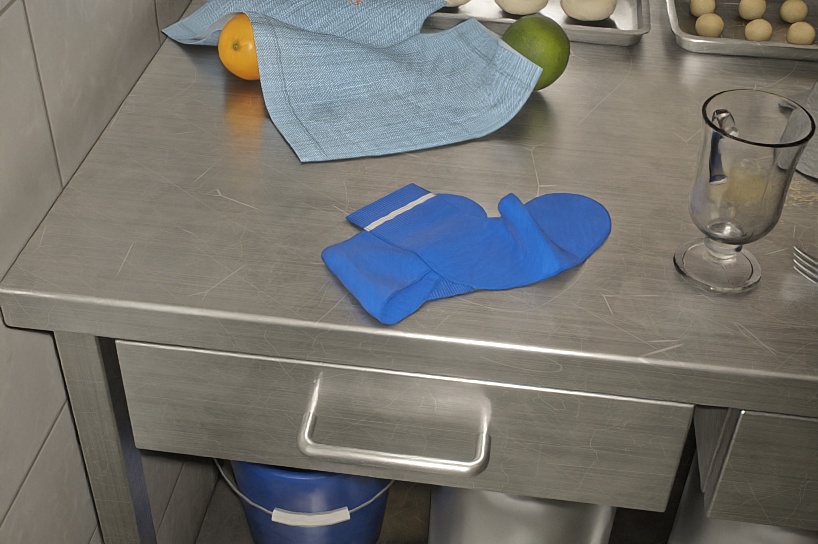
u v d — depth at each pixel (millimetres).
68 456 1084
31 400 980
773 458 806
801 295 819
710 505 850
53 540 1068
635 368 762
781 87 1079
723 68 1108
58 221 865
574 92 1058
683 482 1521
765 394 761
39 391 996
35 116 927
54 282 804
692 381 763
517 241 847
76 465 1109
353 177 928
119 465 958
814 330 788
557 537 1194
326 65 1036
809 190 934
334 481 1212
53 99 960
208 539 1419
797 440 791
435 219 874
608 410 797
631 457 826
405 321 782
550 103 1040
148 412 867
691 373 758
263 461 887
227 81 1054
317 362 808
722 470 823
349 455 810
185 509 1556
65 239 846
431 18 1145
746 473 821
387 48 1112
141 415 870
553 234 867
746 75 1097
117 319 799
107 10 1063
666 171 951
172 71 1067
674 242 868
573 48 1133
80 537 1143
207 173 926
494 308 796
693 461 1266
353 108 1015
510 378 784
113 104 1106
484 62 1065
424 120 1001
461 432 833
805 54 1115
